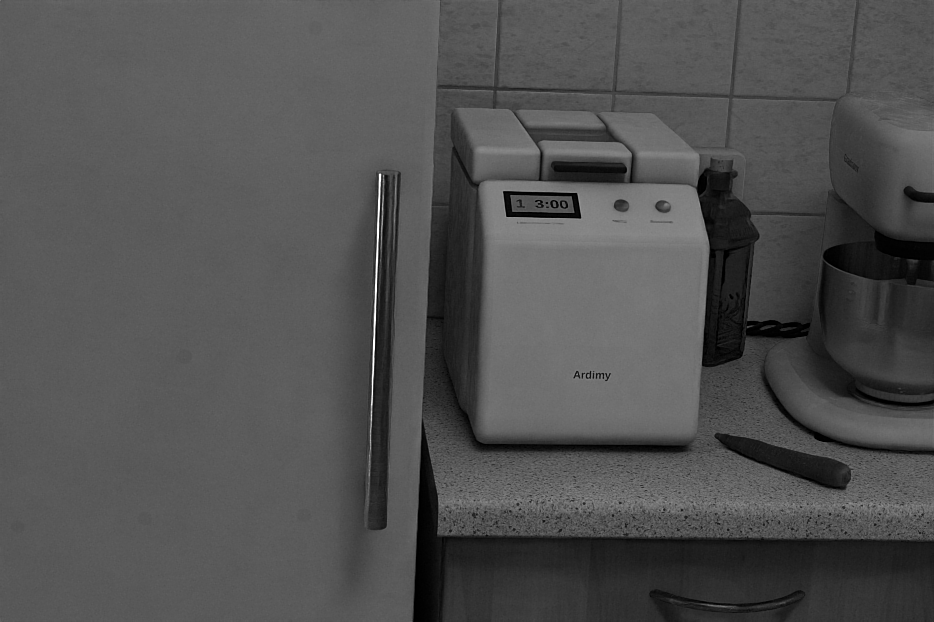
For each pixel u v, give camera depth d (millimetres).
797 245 2427
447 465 1902
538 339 1910
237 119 1644
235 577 1772
